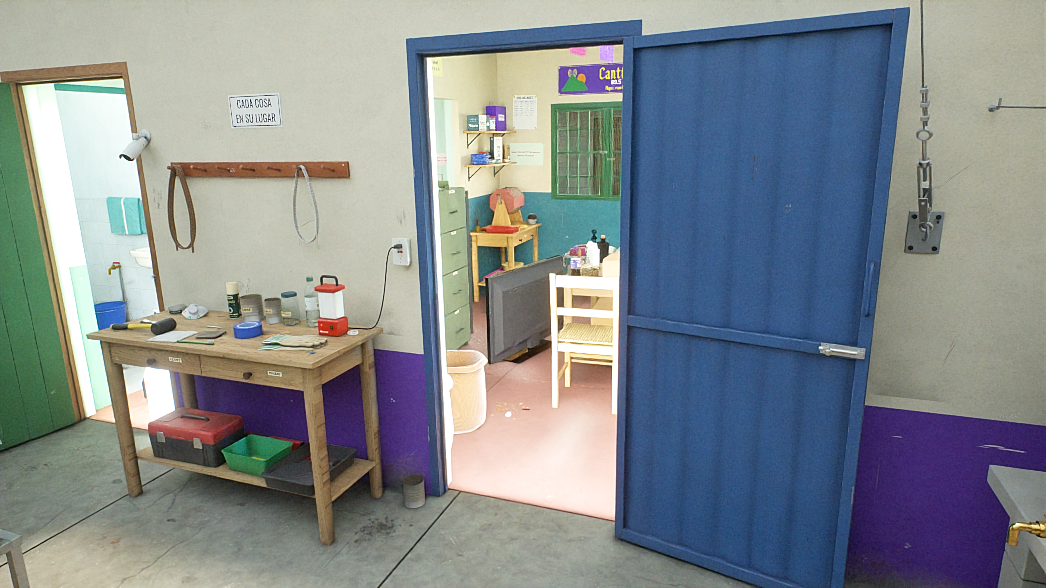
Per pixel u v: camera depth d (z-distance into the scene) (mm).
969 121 1979
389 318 2917
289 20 2753
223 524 2857
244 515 2923
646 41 2193
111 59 3160
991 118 1957
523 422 3825
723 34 2054
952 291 2098
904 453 2261
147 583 2482
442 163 7433
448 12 2493
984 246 2038
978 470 2189
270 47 2818
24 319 3596
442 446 3027
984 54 1928
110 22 3110
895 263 2139
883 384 2236
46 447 3618
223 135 3020
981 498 2205
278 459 2895
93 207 5725
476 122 6223
